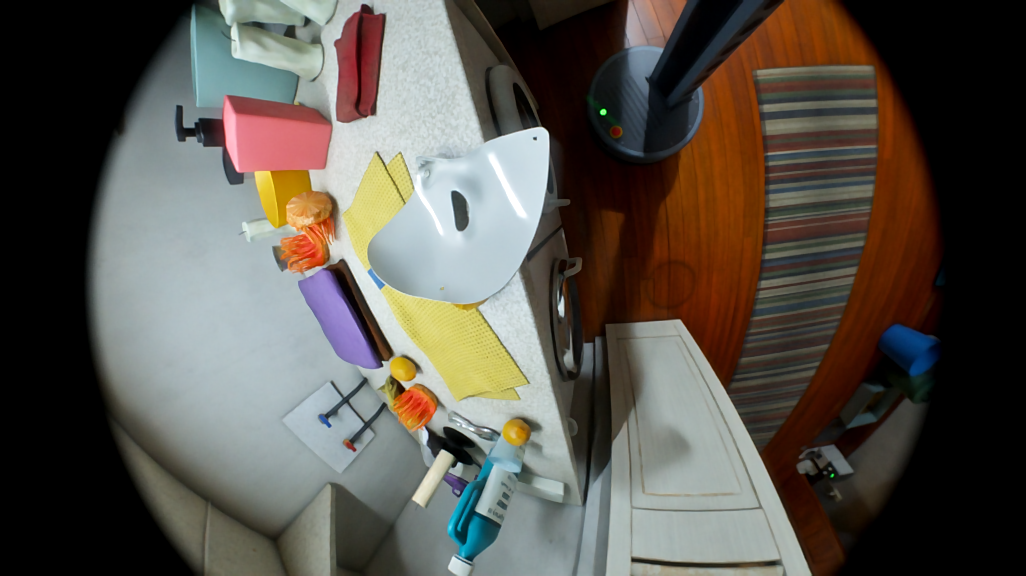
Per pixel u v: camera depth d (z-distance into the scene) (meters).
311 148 0.194
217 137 0.095
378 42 0.128
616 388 0.706
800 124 0.390
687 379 0.623
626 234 0.915
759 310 0.764
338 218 0.268
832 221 0.452
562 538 0.382
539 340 0.223
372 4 0.111
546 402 0.264
